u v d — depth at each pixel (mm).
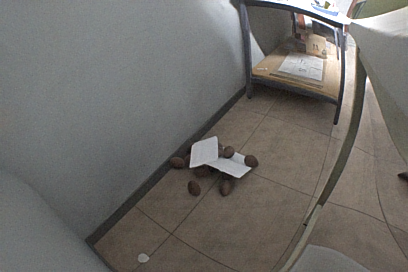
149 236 782
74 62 515
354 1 2153
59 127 535
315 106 1295
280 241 676
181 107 1013
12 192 337
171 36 815
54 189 538
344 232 566
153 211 883
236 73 1359
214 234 762
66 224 585
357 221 579
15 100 347
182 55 906
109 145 734
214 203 878
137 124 821
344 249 515
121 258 684
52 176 529
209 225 798
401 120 98
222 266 641
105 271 474
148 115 856
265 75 1322
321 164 923
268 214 789
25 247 268
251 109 1368
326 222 664
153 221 842
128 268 641
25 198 358
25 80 353
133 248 734
